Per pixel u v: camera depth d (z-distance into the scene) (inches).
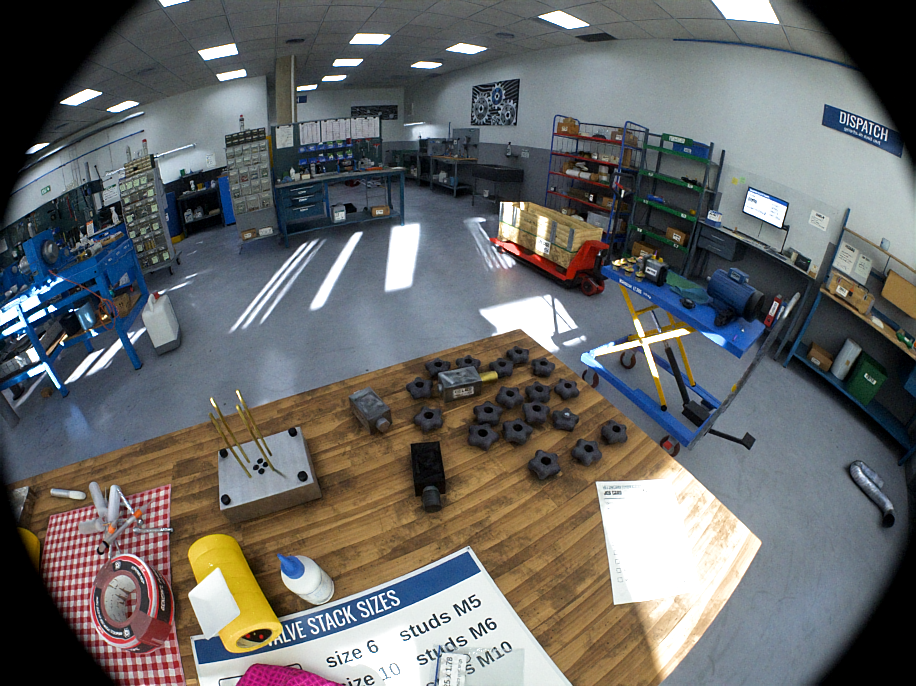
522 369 29.00
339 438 21.75
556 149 187.73
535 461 20.03
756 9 40.35
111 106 97.53
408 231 178.73
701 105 99.43
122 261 66.42
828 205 67.87
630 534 16.44
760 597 32.45
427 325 98.23
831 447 57.12
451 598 13.64
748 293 45.64
